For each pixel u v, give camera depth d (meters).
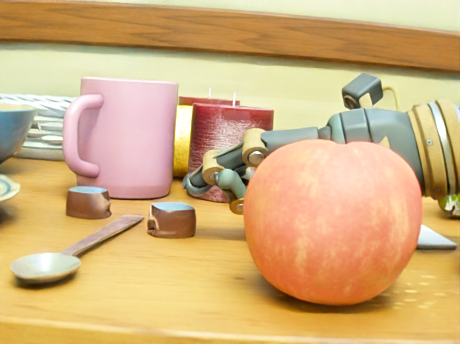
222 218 0.512
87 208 0.472
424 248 0.451
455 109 0.403
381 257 0.294
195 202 0.570
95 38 0.915
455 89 0.953
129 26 0.915
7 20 0.908
